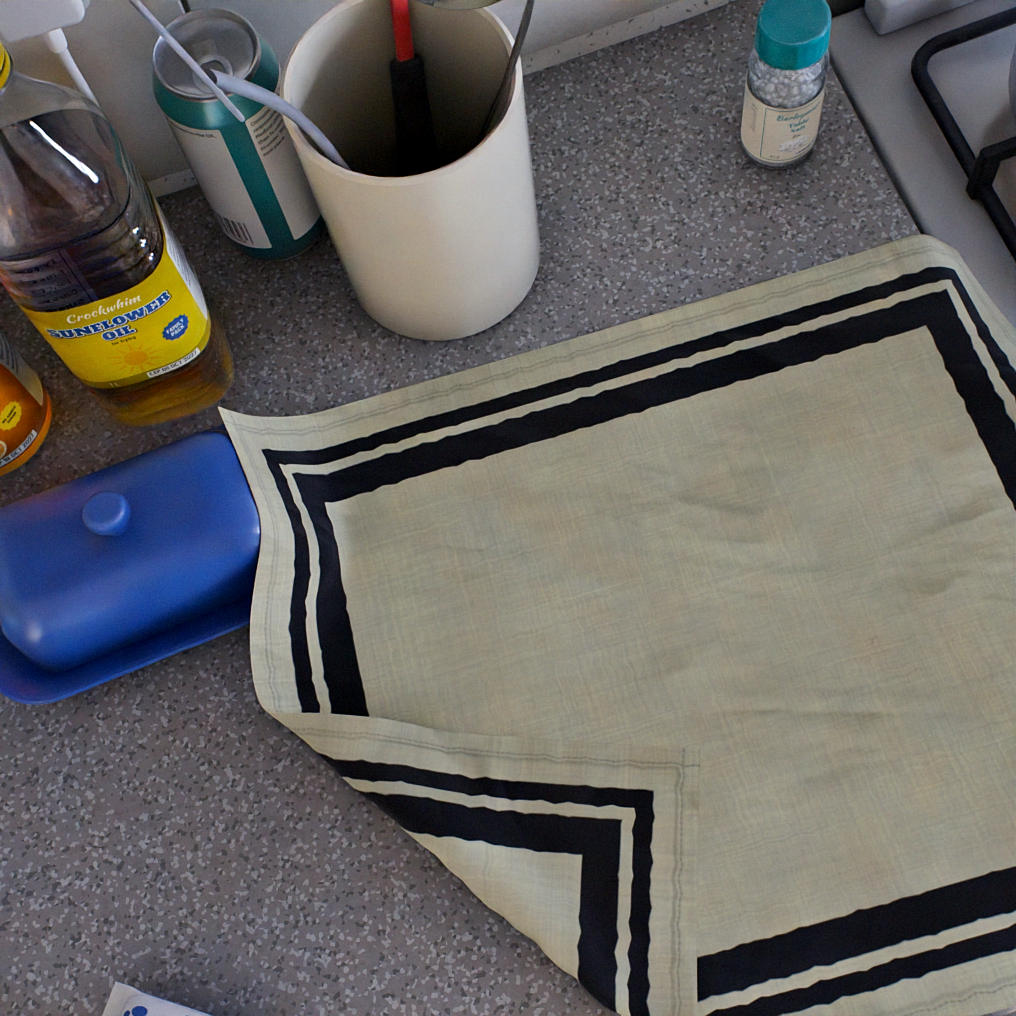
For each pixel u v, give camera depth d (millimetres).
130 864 735
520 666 753
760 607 753
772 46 766
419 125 781
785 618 749
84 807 749
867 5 944
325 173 701
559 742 734
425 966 702
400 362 831
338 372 832
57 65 788
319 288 855
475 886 703
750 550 765
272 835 733
